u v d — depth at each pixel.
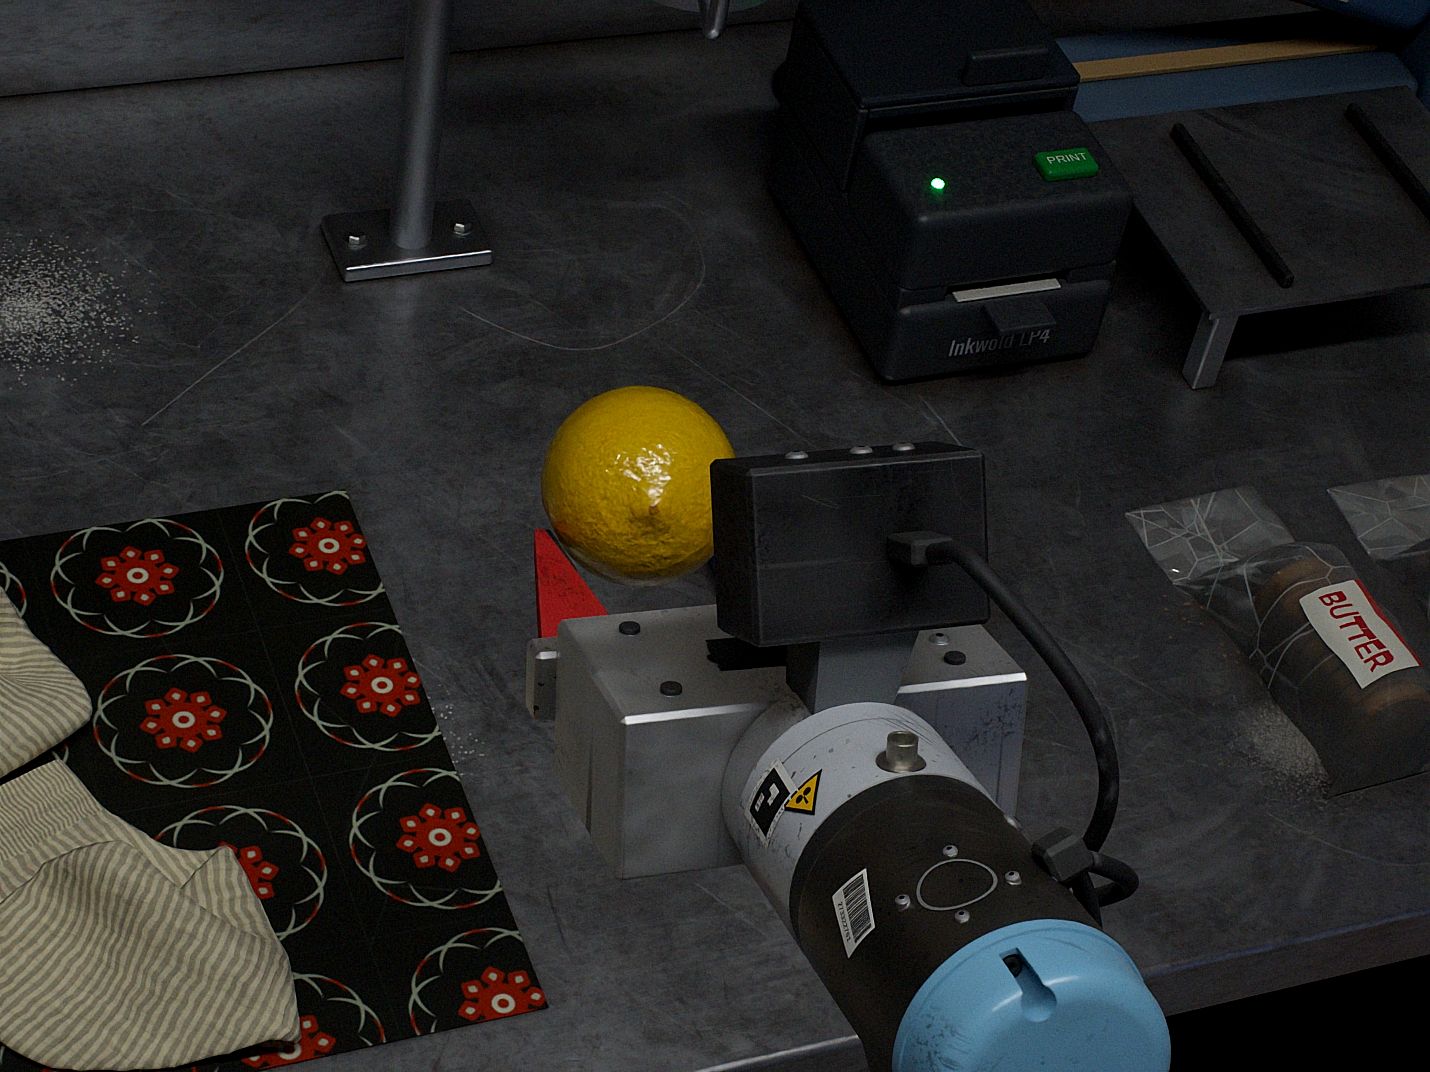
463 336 1.471
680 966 1.213
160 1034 1.140
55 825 1.210
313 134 1.568
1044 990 0.668
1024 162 1.460
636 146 1.602
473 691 1.304
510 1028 1.179
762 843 0.763
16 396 1.394
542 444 1.423
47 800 1.219
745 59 1.674
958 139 1.466
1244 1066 2.041
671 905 1.235
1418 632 1.419
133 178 1.521
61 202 1.499
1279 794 1.330
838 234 1.504
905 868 0.710
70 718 1.234
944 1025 0.667
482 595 1.346
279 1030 1.139
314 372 1.436
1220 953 1.260
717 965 1.216
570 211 1.553
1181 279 1.499
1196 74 1.629
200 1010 1.141
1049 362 1.523
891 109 1.463
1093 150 1.475
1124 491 1.460
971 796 0.740
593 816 0.814
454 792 1.260
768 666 0.811
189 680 1.283
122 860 1.153
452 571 1.354
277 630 1.311
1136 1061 0.677
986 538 0.768
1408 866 1.311
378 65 1.620
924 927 0.690
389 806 1.249
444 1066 1.162
